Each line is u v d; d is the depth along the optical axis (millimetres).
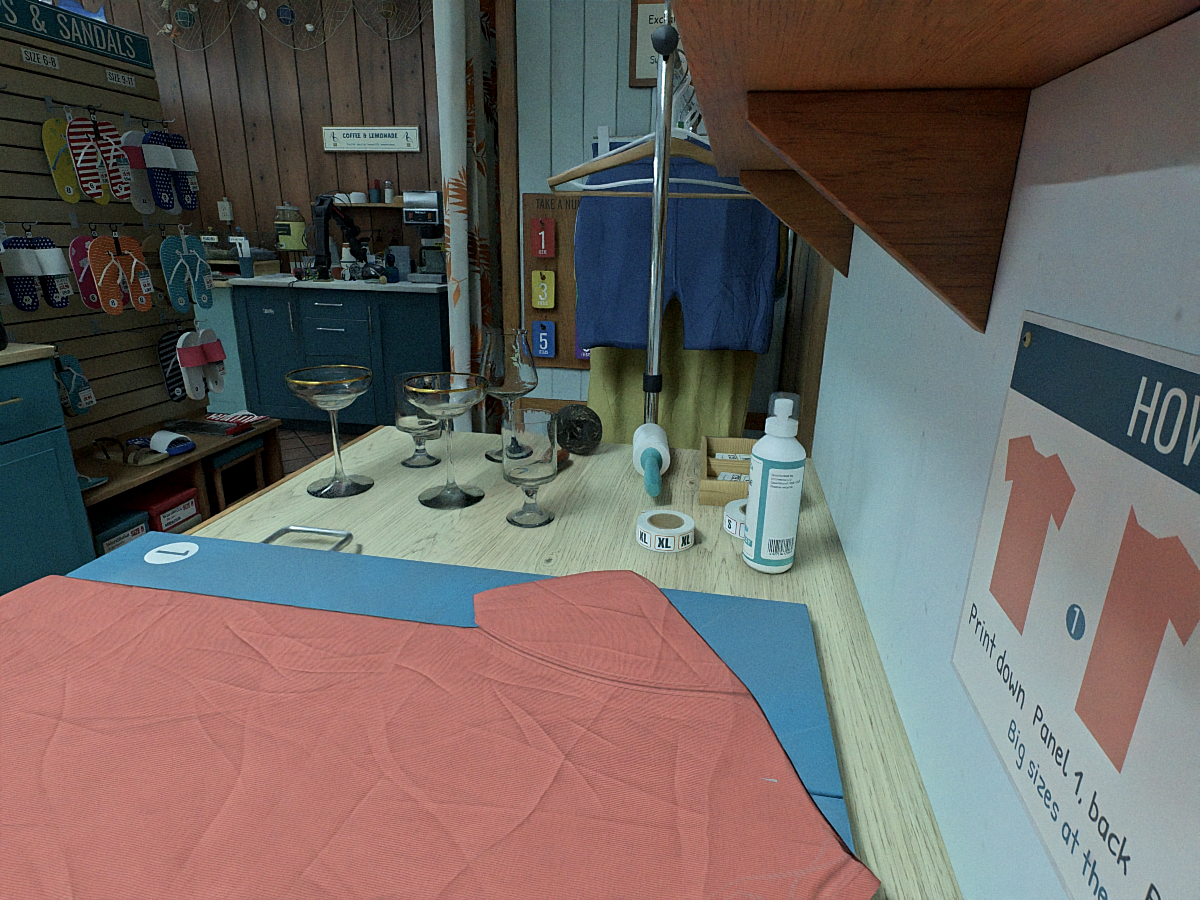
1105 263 269
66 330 2266
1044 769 281
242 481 2992
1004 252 370
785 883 339
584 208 1346
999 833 324
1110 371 255
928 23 248
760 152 659
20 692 465
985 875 336
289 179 4218
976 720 360
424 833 364
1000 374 363
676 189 1307
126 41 2412
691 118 1554
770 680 502
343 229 3992
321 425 4107
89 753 413
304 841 358
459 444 1094
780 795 396
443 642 533
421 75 3892
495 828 368
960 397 421
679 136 1272
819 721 461
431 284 3780
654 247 1063
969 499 394
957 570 404
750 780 405
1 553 1762
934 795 414
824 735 449
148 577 626
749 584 680
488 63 1964
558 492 905
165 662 500
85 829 362
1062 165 311
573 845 359
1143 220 246
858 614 631
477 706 461
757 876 342
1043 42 268
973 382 401
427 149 4017
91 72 2285
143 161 2386
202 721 442
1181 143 228
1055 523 287
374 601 595
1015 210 360
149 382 2609
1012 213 363
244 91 4105
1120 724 233
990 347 380
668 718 454
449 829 367
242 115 4158
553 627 555
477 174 1952
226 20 3999
